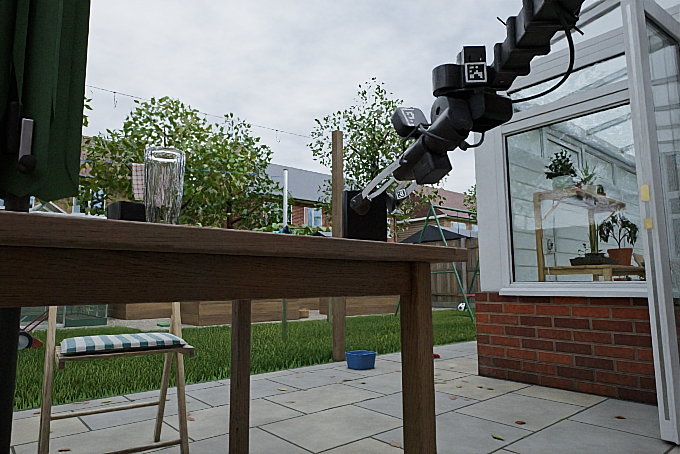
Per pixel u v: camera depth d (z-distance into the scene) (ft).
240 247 2.038
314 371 11.200
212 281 2.139
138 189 13.971
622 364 8.388
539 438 6.279
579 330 9.004
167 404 8.200
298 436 6.424
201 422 7.113
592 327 8.826
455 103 2.122
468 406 7.943
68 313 28.980
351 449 5.914
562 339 9.239
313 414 7.504
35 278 1.683
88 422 7.151
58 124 2.848
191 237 1.893
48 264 1.715
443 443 6.108
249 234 2.075
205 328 20.920
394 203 2.862
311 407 7.930
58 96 2.863
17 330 2.637
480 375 10.586
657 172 6.385
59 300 1.726
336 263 2.656
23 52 2.674
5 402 2.553
